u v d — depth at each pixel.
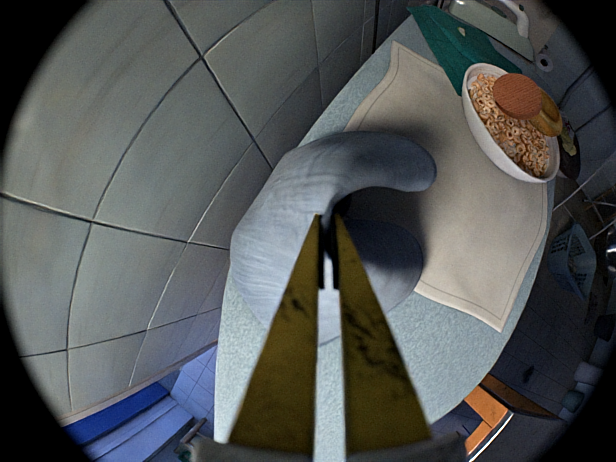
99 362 0.167
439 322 0.221
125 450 0.410
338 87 0.414
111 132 0.107
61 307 0.104
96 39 0.051
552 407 0.730
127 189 0.149
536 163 0.184
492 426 0.180
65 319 0.110
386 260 0.132
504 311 0.213
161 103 0.135
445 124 0.252
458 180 0.241
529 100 0.148
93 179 0.111
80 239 0.116
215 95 0.181
